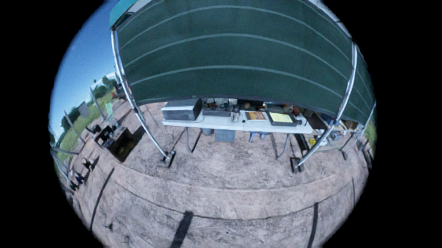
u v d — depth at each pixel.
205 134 1.808
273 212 0.667
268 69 0.433
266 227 0.528
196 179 1.174
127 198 0.777
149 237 0.380
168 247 0.331
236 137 1.717
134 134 1.919
